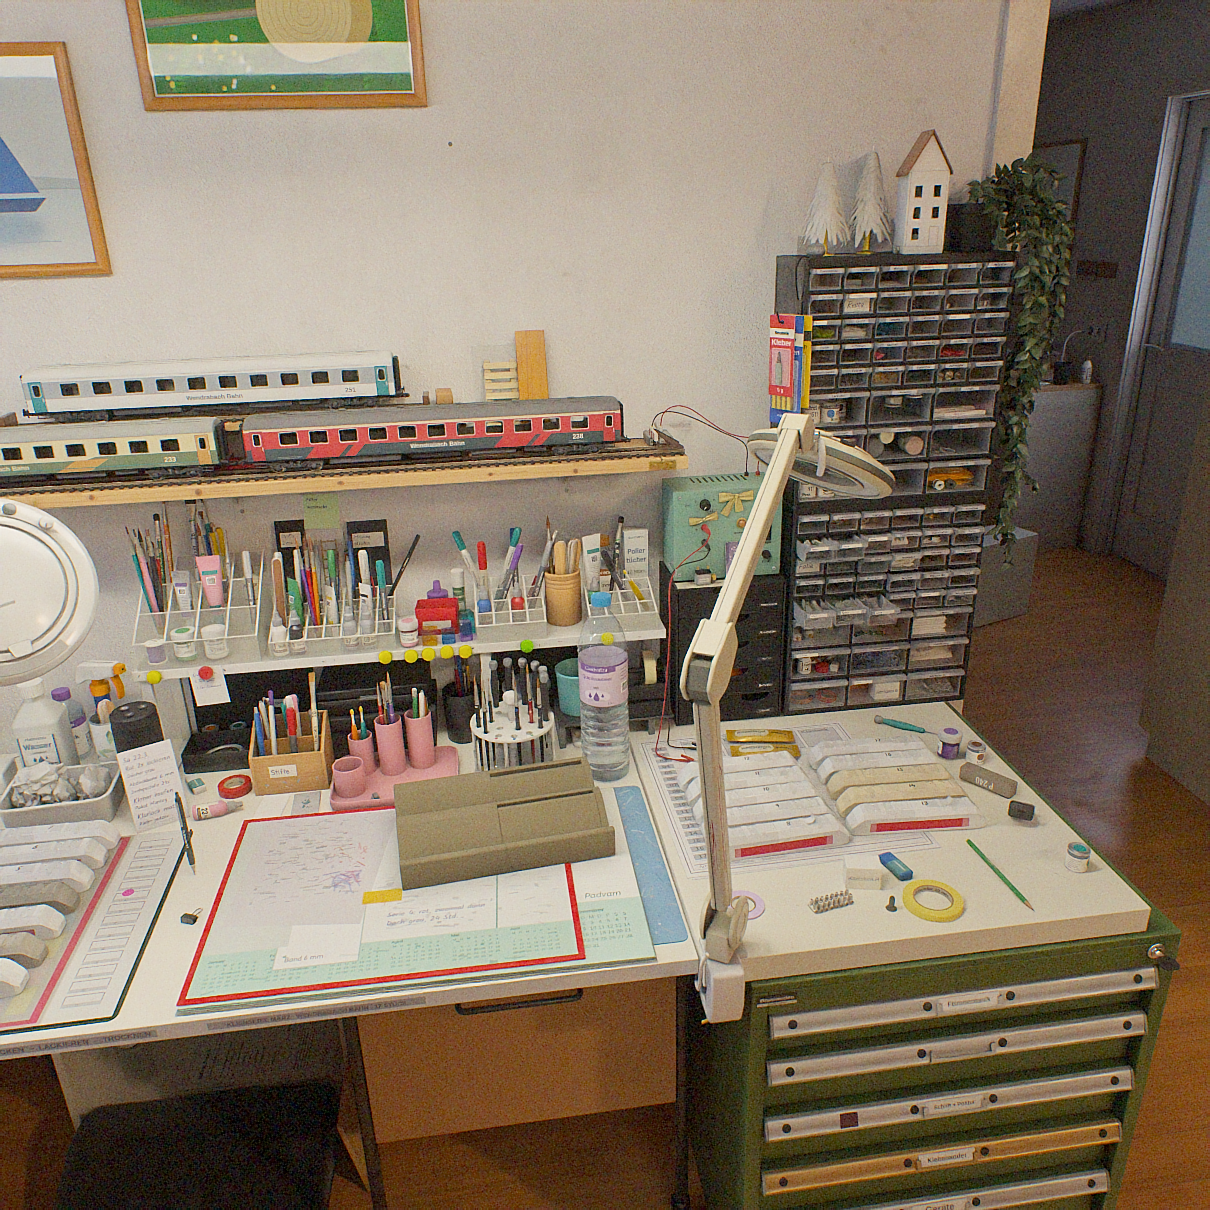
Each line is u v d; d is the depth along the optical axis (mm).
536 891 1398
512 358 1707
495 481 1783
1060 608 4199
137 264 1571
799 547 1721
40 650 1188
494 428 1649
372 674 1791
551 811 1500
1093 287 4688
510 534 1781
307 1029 2025
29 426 1520
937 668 1866
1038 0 1597
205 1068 1938
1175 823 2736
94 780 1604
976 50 1628
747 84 1598
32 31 1438
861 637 1839
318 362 1590
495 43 1527
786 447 1198
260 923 1350
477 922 1340
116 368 1556
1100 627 4001
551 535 1836
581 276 1672
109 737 1680
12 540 1187
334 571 1722
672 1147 1833
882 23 1593
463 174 1589
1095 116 4578
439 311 1661
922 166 1545
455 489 1778
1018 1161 1500
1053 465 4768
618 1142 1846
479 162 1585
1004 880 1382
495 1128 1881
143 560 1631
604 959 1270
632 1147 1835
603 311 1699
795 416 1235
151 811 1589
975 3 1601
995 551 3933
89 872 1451
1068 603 4248
